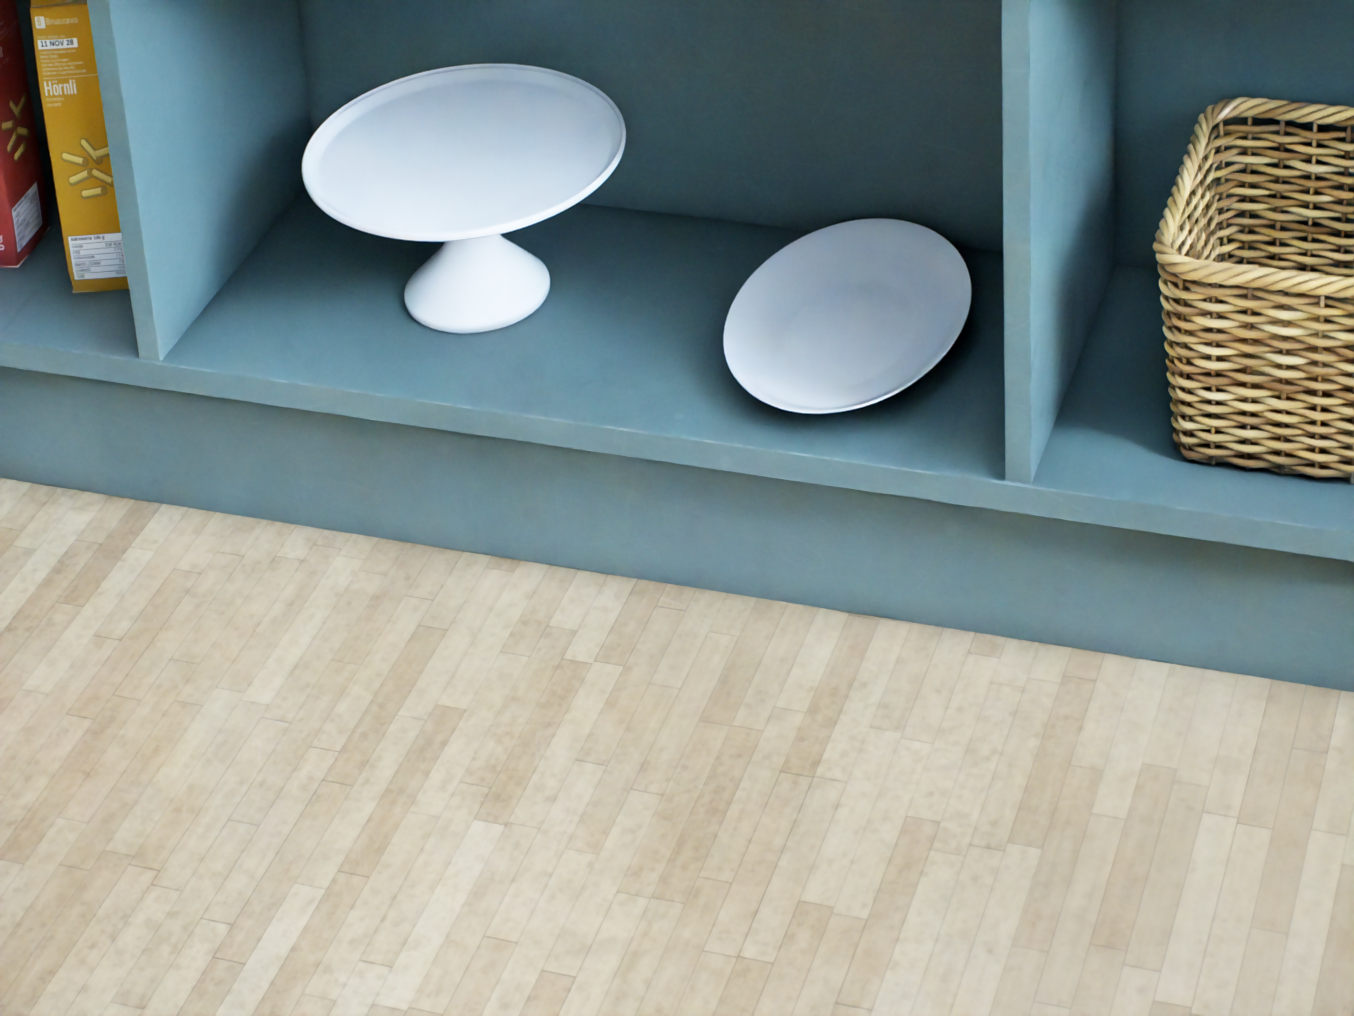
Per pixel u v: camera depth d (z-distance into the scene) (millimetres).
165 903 1848
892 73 2123
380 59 2266
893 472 1942
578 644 2031
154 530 2181
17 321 2177
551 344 2096
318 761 1950
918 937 1773
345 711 1990
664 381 2045
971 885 1806
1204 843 1821
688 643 2023
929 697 1956
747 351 2046
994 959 1753
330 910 1831
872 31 2115
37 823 1920
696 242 2197
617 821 1879
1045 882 1804
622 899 1819
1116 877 1802
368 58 2270
